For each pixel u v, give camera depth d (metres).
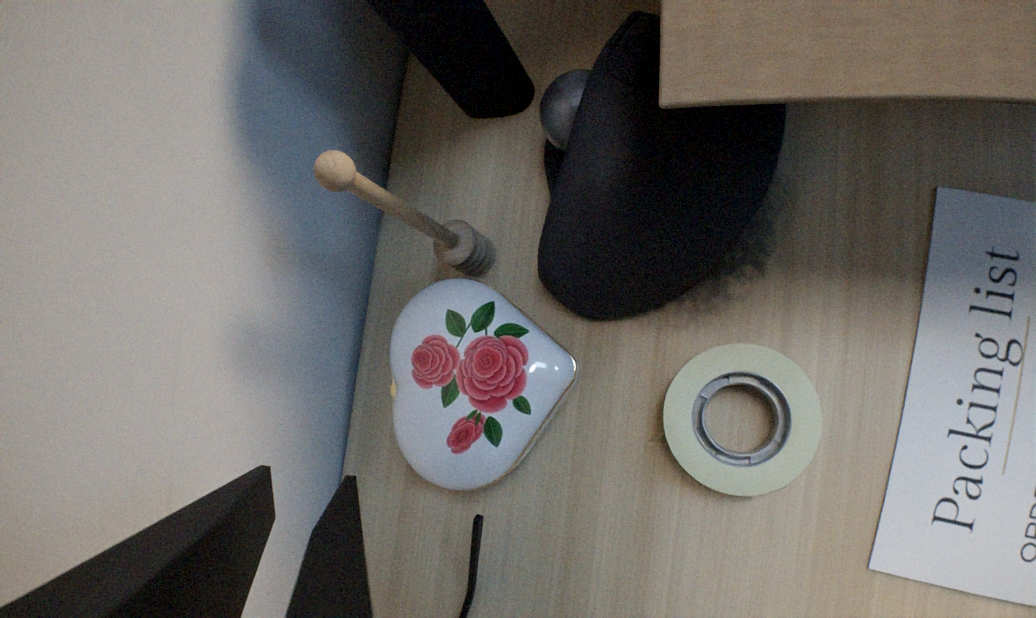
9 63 0.125
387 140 0.292
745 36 0.108
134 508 0.175
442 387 0.215
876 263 0.207
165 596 0.057
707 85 0.111
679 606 0.215
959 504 0.185
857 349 0.206
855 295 0.208
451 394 0.213
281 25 0.214
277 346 0.233
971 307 0.192
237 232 0.207
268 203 0.220
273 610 0.240
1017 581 0.174
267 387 0.229
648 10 0.251
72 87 0.143
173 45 0.171
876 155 0.211
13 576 0.137
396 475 0.264
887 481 0.196
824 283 0.213
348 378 0.280
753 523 0.210
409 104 0.289
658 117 0.196
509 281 0.257
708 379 0.205
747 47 0.108
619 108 0.197
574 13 0.264
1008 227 0.190
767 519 0.209
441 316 0.221
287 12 0.216
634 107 0.196
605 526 0.229
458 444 0.212
